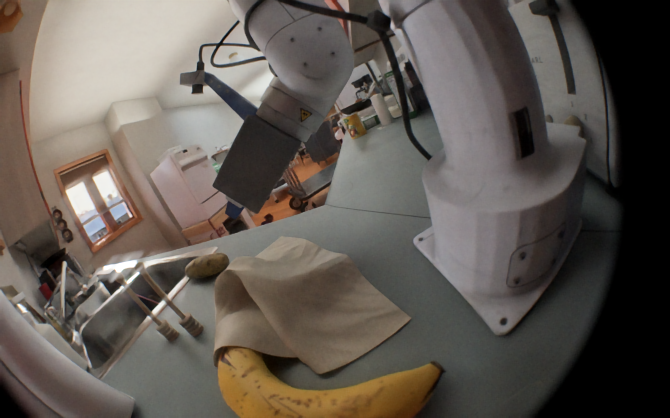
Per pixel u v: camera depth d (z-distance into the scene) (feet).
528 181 0.165
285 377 0.349
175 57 6.514
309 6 0.283
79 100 4.532
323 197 9.218
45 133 4.072
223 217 7.139
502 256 0.197
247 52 9.516
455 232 0.289
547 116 0.240
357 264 0.621
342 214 0.995
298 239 0.974
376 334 0.354
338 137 4.381
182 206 6.962
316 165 16.353
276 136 0.635
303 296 0.506
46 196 4.109
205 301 0.829
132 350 0.601
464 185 0.284
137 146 7.065
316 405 0.188
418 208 0.689
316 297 0.508
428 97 0.314
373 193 1.016
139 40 4.326
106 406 0.180
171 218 7.533
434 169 0.406
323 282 0.541
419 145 0.446
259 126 0.632
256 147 0.655
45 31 1.373
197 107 13.164
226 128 15.330
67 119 4.723
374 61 7.286
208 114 13.981
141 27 3.860
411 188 0.843
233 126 16.241
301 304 0.488
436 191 0.333
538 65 0.198
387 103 3.674
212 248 1.449
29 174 1.577
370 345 0.336
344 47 0.445
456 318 0.266
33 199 1.596
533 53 0.196
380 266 0.554
